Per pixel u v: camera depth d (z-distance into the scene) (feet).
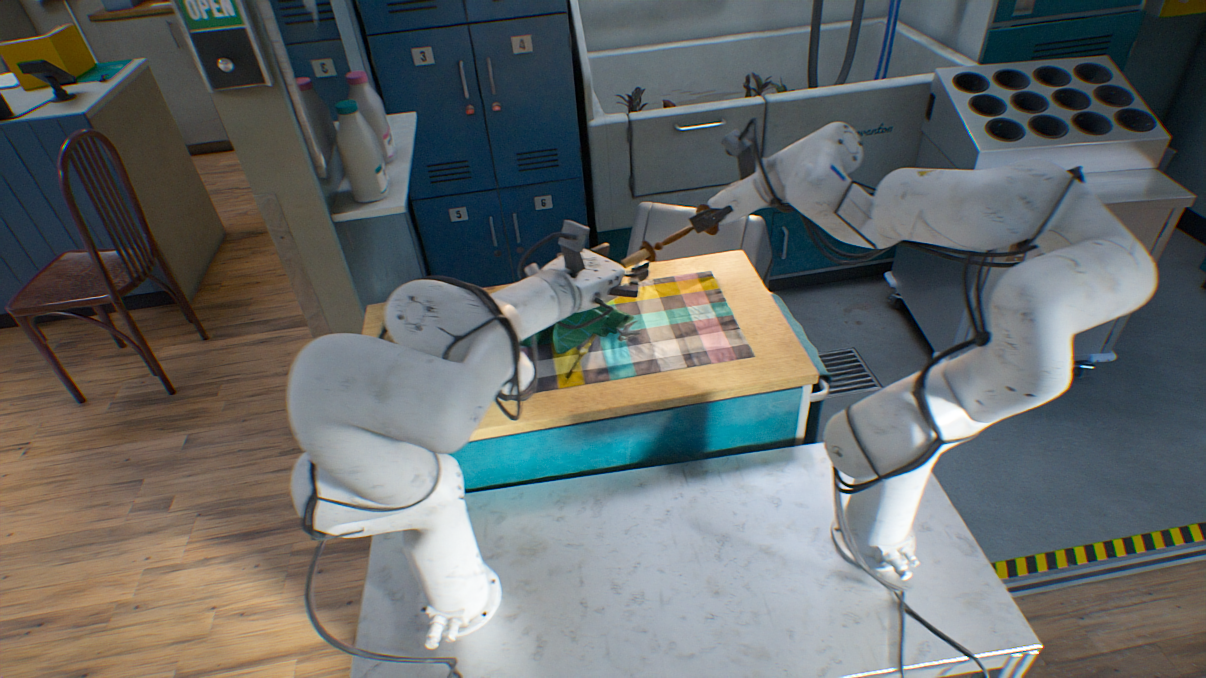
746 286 4.803
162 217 10.076
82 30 14.191
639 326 4.531
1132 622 5.796
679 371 4.173
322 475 2.514
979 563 3.520
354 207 4.830
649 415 4.040
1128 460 7.081
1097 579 6.102
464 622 3.376
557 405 4.018
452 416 2.022
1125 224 6.716
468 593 3.323
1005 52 8.166
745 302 4.661
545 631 3.396
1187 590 5.978
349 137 4.596
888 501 3.261
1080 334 7.579
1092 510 6.655
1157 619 5.801
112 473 7.899
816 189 3.055
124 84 9.622
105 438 8.352
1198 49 9.565
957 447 7.362
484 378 2.150
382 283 6.032
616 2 9.195
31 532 7.320
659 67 9.672
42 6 13.829
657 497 3.975
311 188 4.594
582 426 4.006
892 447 2.677
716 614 3.404
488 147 7.698
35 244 9.490
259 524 7.199
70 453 8.195
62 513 7.493
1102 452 7.182
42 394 9.076
